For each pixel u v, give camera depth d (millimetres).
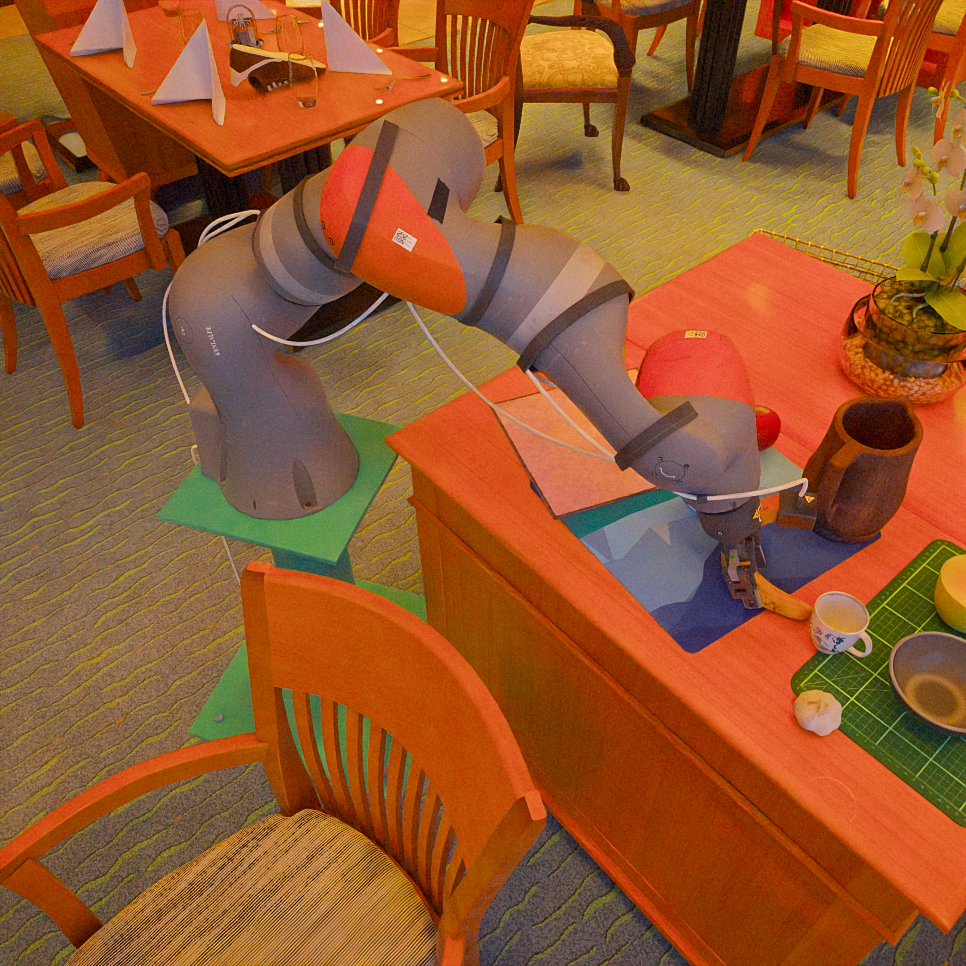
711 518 992
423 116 848
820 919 1061
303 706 1098
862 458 1049
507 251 835
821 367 1434
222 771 1785
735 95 4098
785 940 1165
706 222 3359
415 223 816
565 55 3299
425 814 1037
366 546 2211
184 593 2112
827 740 962
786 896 1104
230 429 1322
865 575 1125
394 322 2911
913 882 855
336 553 1344
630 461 887
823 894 1026
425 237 818
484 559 1332
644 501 1220
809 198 3485
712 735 1052
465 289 846
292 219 971
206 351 1162
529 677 1423
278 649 1053
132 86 2467
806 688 1005
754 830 1081
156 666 1966
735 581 1014
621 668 1153
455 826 945
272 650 1056
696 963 1431
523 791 821
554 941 1548
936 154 1227
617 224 3357
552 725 1447
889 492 1081
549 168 3703
